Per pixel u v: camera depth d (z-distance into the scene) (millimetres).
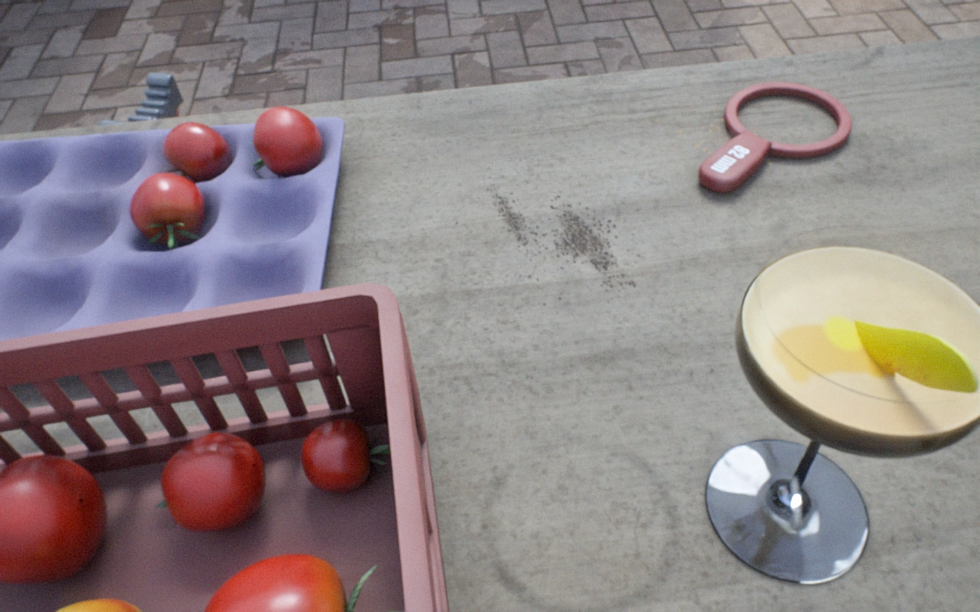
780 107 651
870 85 666
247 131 613
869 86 665
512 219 572
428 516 332
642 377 468
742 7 2438
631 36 2352
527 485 423
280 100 2207
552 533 403
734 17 2393
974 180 575
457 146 638
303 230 566
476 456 437
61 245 568
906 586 375
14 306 517
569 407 456
